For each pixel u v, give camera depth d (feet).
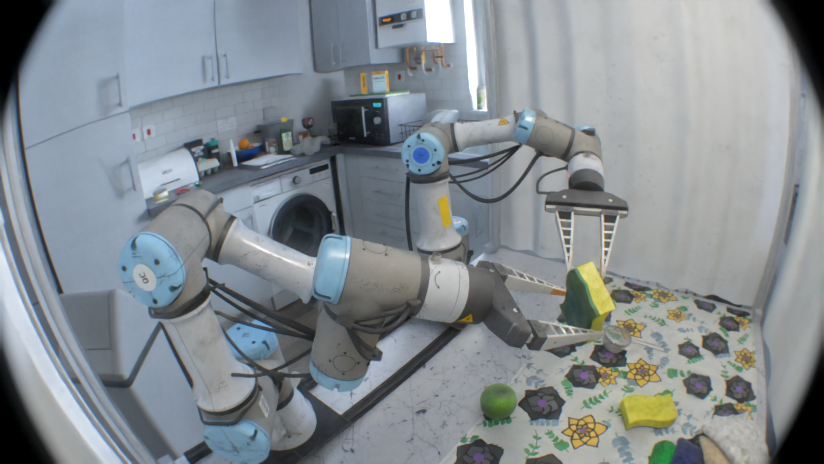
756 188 2.218
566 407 2.043
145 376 3.182
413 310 1.130
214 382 1.220
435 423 2.070
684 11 2.112
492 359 2.558
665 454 1.426
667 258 3.011
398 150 6.914
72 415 0.931
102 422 2.925
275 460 1.718
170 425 3.376
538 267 3.702
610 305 1.220
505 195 2.267
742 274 2.488
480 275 1.245
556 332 1.206
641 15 2.412
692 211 2.727
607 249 1.554
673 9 2.193
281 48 7.058
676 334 2.441
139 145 6.087
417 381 2.421
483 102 7.603
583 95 3.054
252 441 1.256
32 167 3.236
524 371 2.401
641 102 2.721
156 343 3.627
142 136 6.095
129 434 1.362
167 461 1.576
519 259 3.892
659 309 2.780
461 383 2.370
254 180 6.667
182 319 1.091
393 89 8.900
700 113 2.406
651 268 3.172
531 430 1.926
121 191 4.598
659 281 3.145
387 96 7.341
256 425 1.298
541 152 2.114
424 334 2.892
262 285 7.062
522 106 3.531
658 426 1.686
